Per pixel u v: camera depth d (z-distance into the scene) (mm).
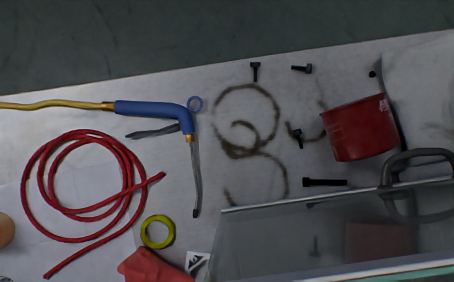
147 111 645
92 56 1544
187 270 645
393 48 666
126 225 655
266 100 666
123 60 1541
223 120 666
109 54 1543
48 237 664
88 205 664
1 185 668
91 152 668
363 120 565
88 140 661
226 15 1541
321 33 1533
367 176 660
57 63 1545
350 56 666
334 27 1533
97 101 670
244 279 232
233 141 665
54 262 662
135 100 669
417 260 221
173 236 654
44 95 672
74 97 671
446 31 665
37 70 1545
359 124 567
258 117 665
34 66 1546
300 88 666
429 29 1527
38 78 1544
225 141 665
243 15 1540
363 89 664
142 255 627
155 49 1541
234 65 669
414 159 641
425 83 650
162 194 664
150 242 654
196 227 661
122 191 649
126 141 668
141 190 665
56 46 1547
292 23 1536
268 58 668
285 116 665
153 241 662
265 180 662
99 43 1545
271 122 665
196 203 652
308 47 1532
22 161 669
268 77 667
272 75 667
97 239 662
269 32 1536
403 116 644
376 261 229
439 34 665
